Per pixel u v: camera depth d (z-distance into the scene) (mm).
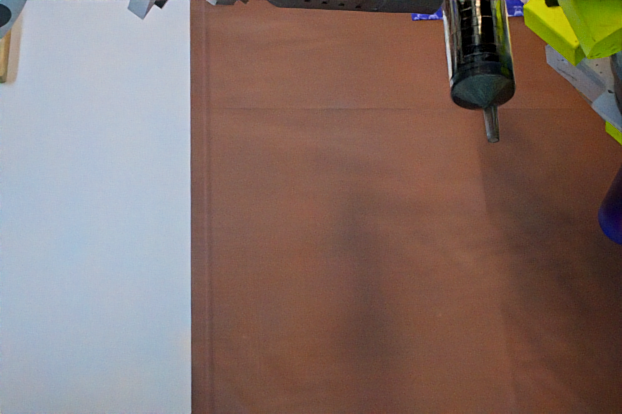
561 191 670
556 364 615
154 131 674
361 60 708
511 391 606
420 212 657
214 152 668
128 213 645
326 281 631
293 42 712
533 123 693
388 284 632
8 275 621
